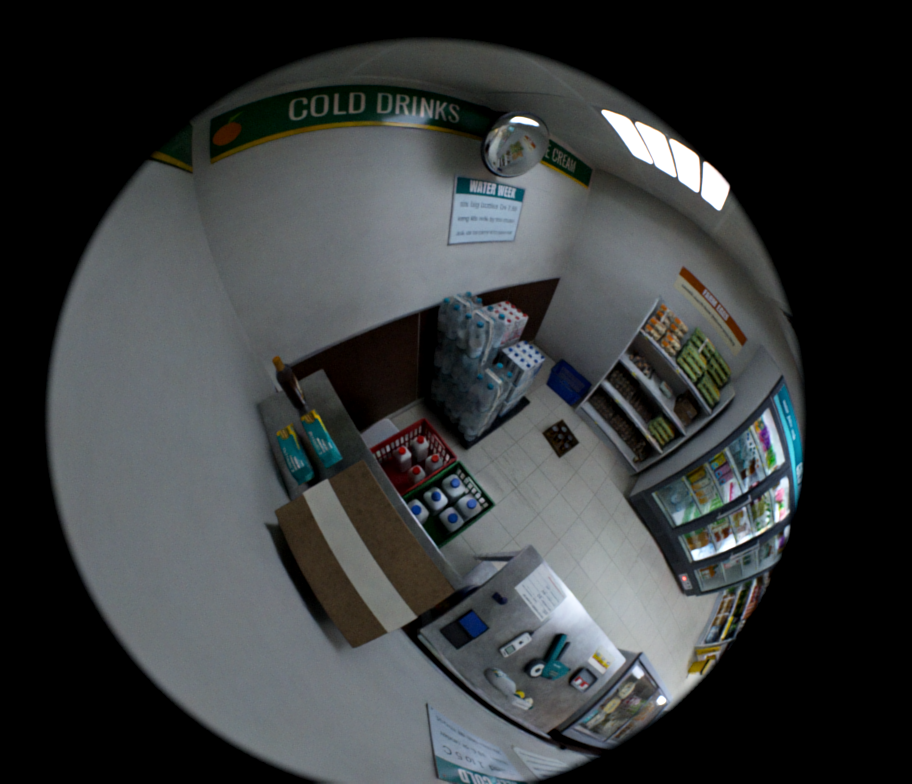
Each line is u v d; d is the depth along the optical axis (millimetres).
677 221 585
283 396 658
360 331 1224
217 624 87
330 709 92
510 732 213
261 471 418
